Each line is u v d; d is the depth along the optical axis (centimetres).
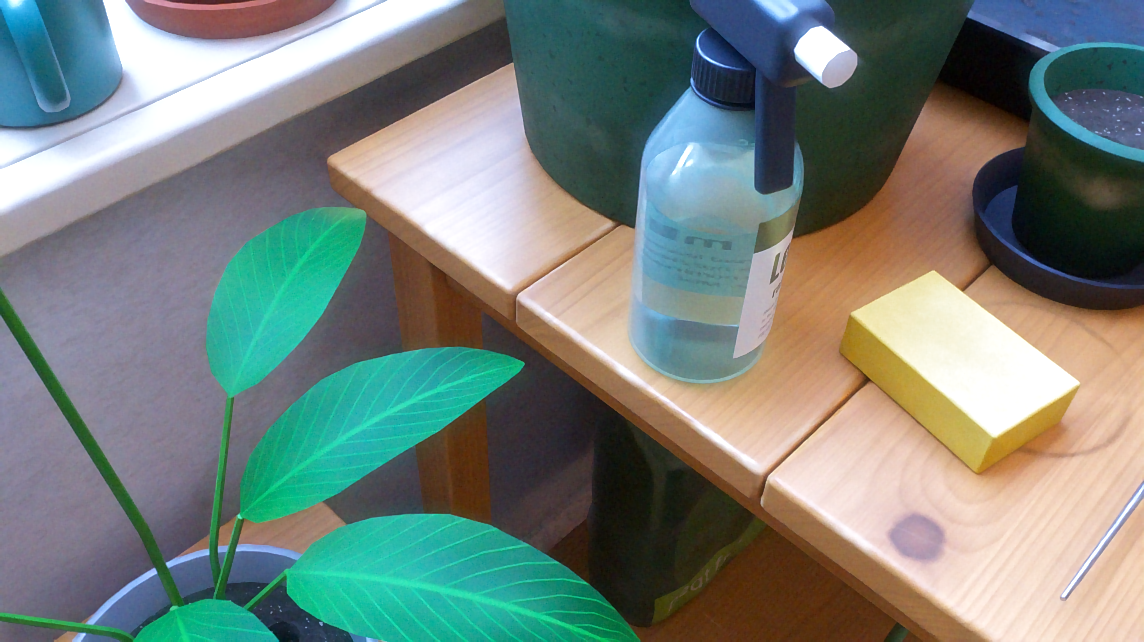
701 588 102.0
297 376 74.0
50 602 68.0
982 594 41.1
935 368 45.7
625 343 49.9
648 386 48.1
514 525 112.6
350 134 65.7
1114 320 51.8
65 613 69.5
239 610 35.1
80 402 61.2
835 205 54.5
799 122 48.4
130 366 62.5
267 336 46.0
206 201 60.3
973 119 63.4
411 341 69.8
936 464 45.4
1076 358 49.9
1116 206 48.9
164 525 72.1
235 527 42.4
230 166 60.2
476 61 70.5
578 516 119.8
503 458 102.8
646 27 45.3
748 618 102.1
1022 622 40.3
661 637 100.5
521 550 38.1
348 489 86.1
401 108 67.7
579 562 106.0
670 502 86.0
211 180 59.7
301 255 49.4
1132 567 42.1
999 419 43.8
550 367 100.1
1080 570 40.3
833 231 55.9
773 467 45.5
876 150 52.7
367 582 37.9
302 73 56.7
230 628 34.7
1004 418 43.9
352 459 41.3
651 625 101.0
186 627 35.6
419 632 35.7
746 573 105.6
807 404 47.5
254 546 53.9
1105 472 45.3
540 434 105.9
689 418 46.9
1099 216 49.7
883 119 50.7
